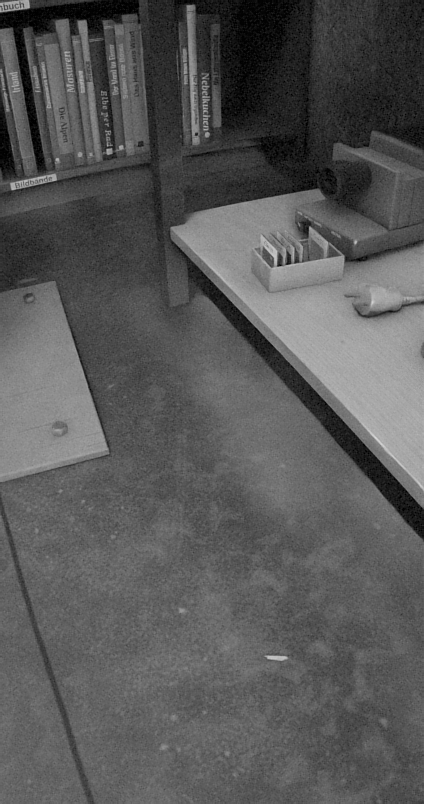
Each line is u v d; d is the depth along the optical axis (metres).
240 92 1.618
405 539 0.613
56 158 1.246
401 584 0.573
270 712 0.483
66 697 0.496
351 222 0.782
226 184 1.367
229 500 0.663
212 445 0.728
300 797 0.428
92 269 1.071
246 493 0.669
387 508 0.646
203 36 1.200
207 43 1.214
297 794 0.430
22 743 0.464
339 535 0.621
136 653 0.528
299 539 0.620
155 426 0.756
